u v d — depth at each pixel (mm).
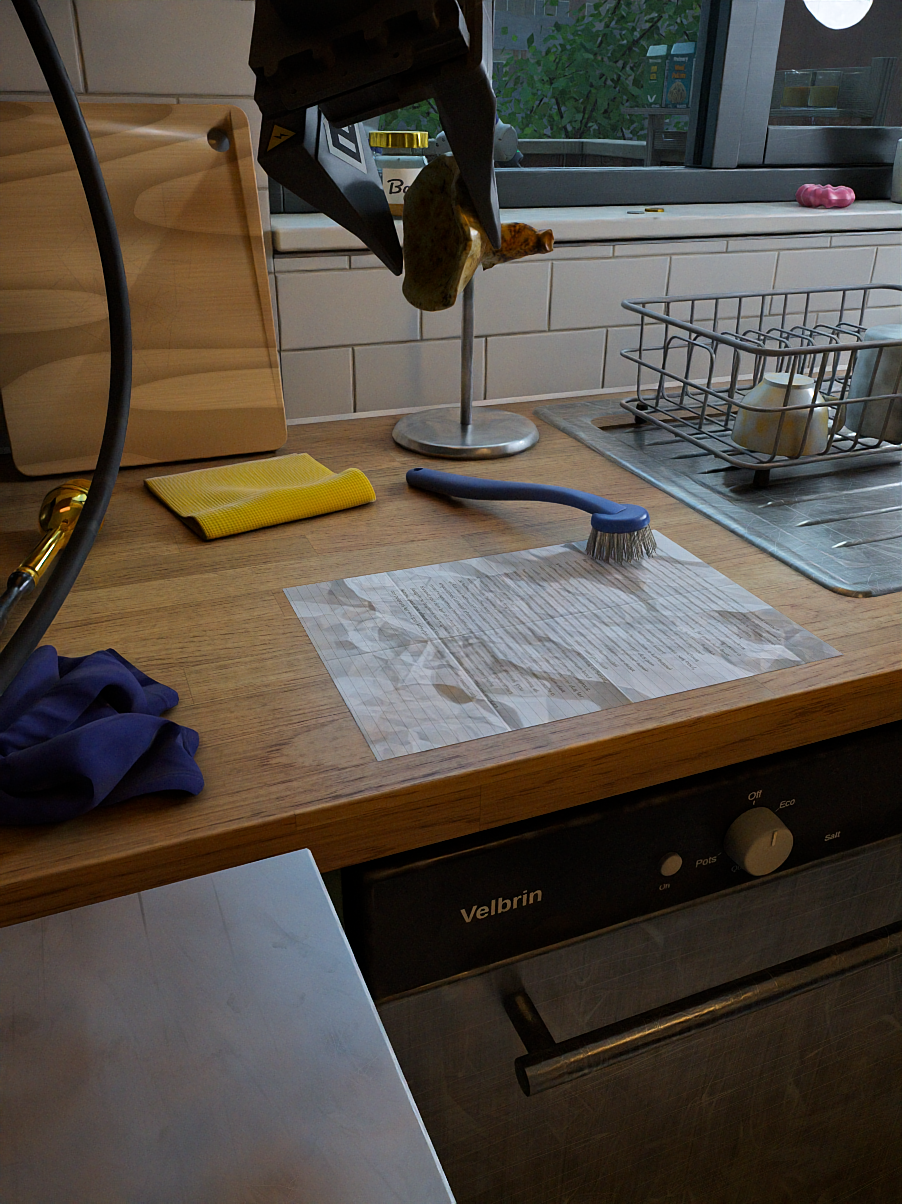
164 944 352
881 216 1161
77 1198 270
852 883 704
